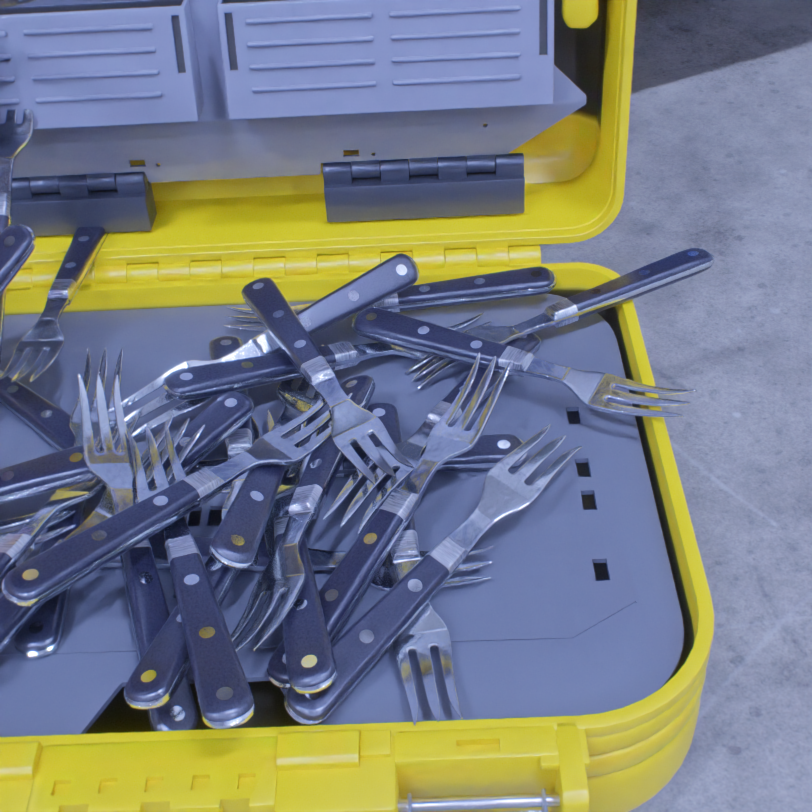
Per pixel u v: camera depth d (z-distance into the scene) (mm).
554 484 628
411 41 683
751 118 1197
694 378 898
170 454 611
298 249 764
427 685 524
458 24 679
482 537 602
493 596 573
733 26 1361
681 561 580
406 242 762
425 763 495
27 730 528
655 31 1361
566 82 720
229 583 547
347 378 703
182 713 524
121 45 684
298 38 682
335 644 527
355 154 815
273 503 603
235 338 721
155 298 767
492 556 592
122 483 595
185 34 681
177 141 745
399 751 497
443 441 607
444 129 742
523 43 683
